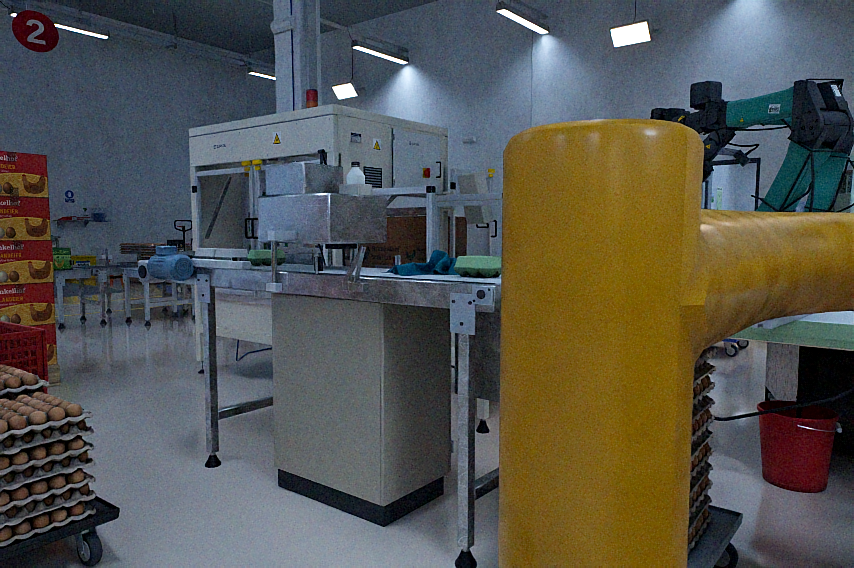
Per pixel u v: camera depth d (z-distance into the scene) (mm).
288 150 3828
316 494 2423
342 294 2199
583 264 232
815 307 473
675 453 244
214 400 2771
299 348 2413
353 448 2266
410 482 2299
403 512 2292
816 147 1265
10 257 4011
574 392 237
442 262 2233
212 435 2773
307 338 2381
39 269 4142
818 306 473
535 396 247
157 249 2771
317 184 2510
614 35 10300
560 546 245
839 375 2920
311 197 2387
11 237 4012
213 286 2683
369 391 2197
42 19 8229
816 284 442
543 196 238
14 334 2337
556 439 243
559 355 239
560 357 239
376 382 2173
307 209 2406
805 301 449
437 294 1939
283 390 2490
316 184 2506
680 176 232
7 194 3984
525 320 249
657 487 241
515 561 262
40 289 4154
